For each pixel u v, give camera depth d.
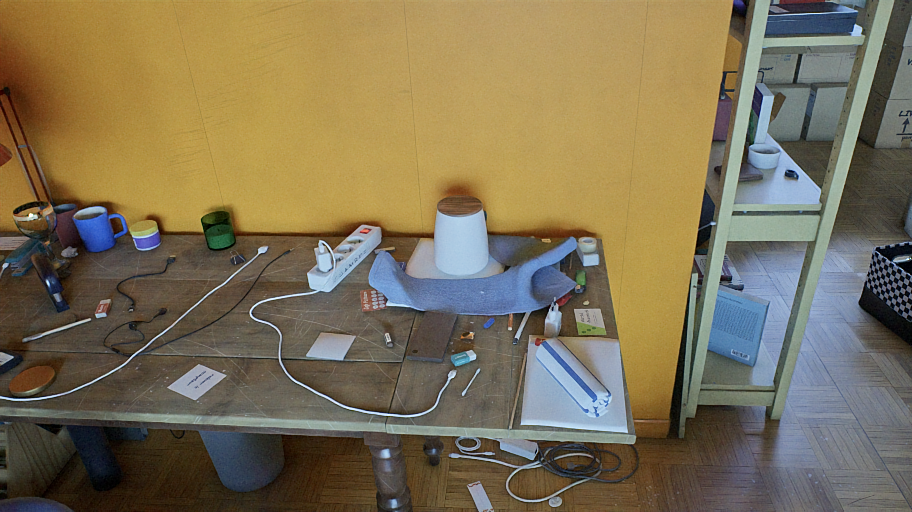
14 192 1.782
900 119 3.855
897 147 3.939
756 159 1.936
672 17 1.428
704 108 1.522
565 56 1.487
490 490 1.892
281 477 1.967
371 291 1.485
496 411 1.139
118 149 1.692
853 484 1.855
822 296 2.653
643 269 1.749
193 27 1.520
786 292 2.688
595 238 1.655
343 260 1.534
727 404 2.081
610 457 1.978
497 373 1.226
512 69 1.511
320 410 1.161
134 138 1.673
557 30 1.460
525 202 1.678
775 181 1.859
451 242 1.474
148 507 1.893
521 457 1.994
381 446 1.281
